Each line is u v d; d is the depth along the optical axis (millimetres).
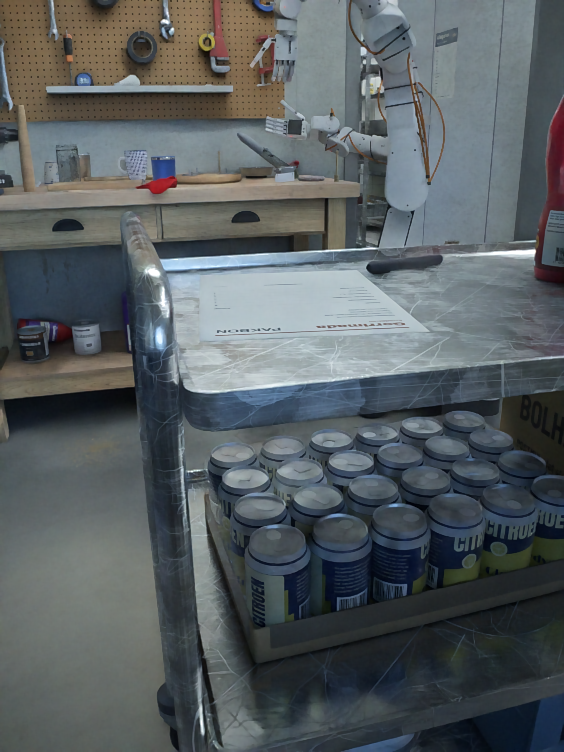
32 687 1269
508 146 3582
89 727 1180
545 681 585
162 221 2225
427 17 4291
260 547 622
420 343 554
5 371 2332
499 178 3701
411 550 640
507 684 579
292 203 2320
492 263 906
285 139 2789
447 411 2420
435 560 677
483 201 3889
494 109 3671
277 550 615
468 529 657
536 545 718
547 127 2927
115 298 2833
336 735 537
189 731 518
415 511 679
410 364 503
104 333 2780
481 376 451
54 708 1221
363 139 2548
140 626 1437
